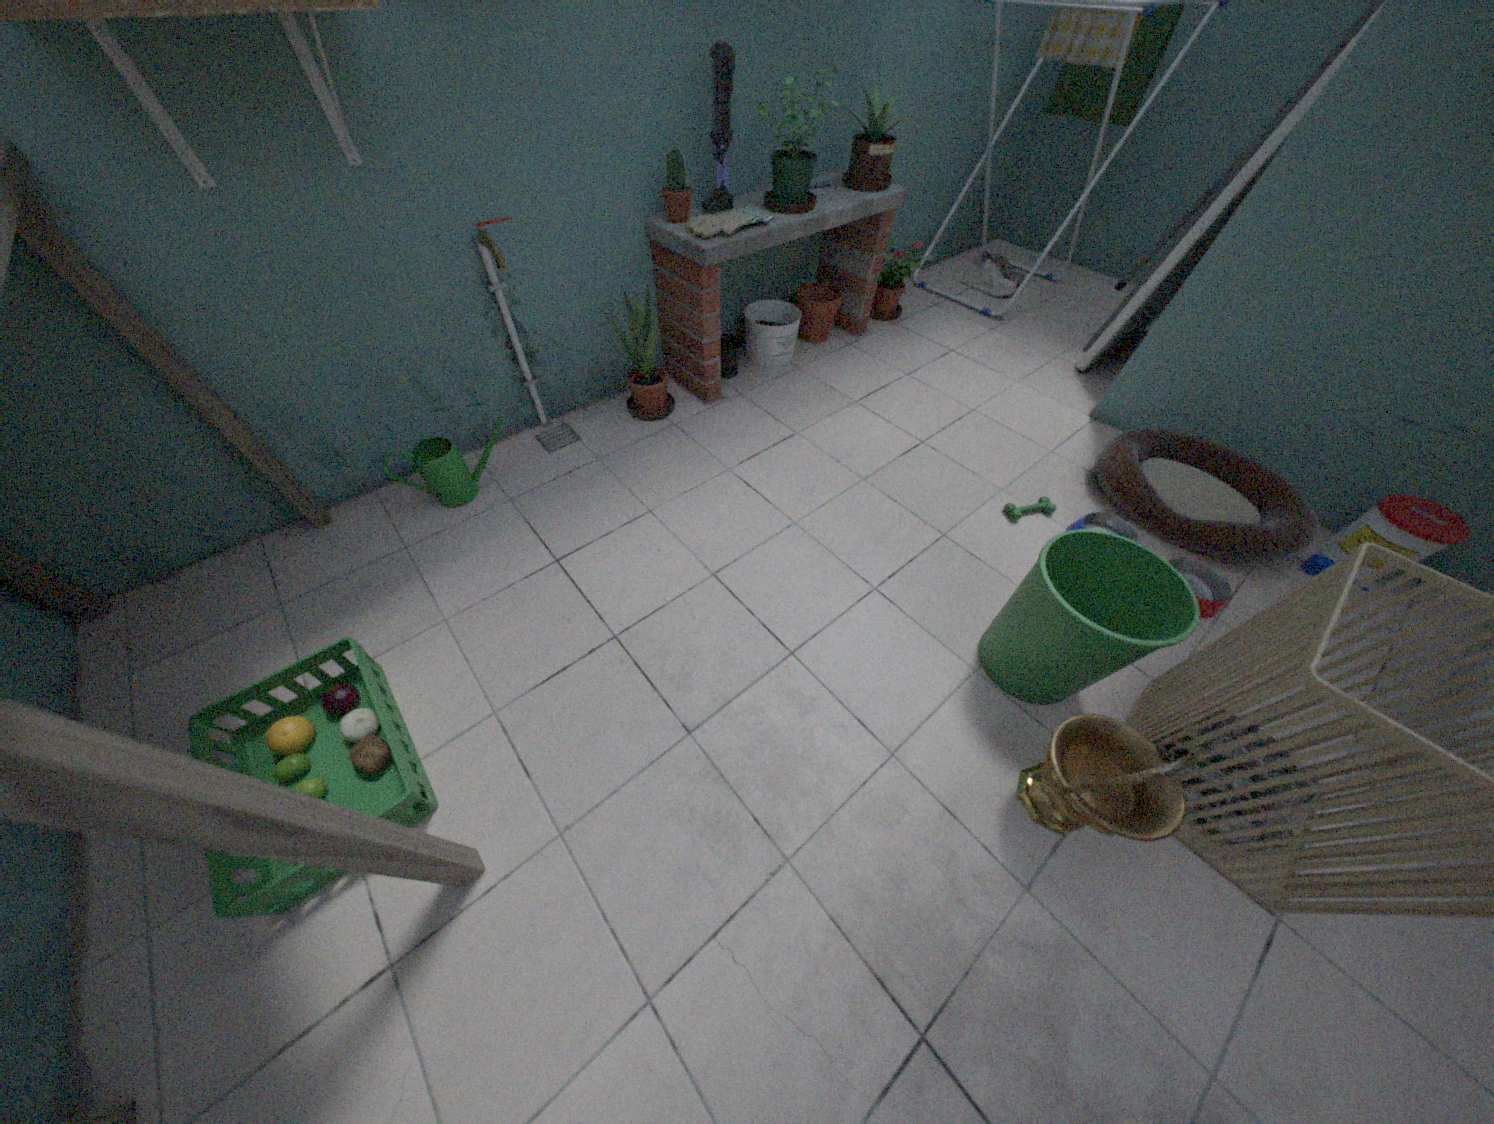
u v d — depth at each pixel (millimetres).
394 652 1099
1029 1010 739
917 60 1681
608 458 1523
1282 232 1172
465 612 1167
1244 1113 676
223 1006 732
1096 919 810
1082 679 910
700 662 1092
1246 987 759
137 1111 665
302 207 985
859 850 868
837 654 1109
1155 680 1054
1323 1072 702
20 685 945
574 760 958
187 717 1002
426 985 749
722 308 1821
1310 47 1698
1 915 722
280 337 1088
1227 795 759
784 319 1894
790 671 1081
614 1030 720
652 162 1348
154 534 1167
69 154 787
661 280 1541
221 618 1149
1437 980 767
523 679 1062
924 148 1959
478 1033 717
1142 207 2217
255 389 1117
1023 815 906
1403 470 1212
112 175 824
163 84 801
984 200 2436
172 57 790
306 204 986
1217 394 1409
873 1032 722
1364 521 1215
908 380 1819
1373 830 628
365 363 1219
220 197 911
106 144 802
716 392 1709
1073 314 2167
